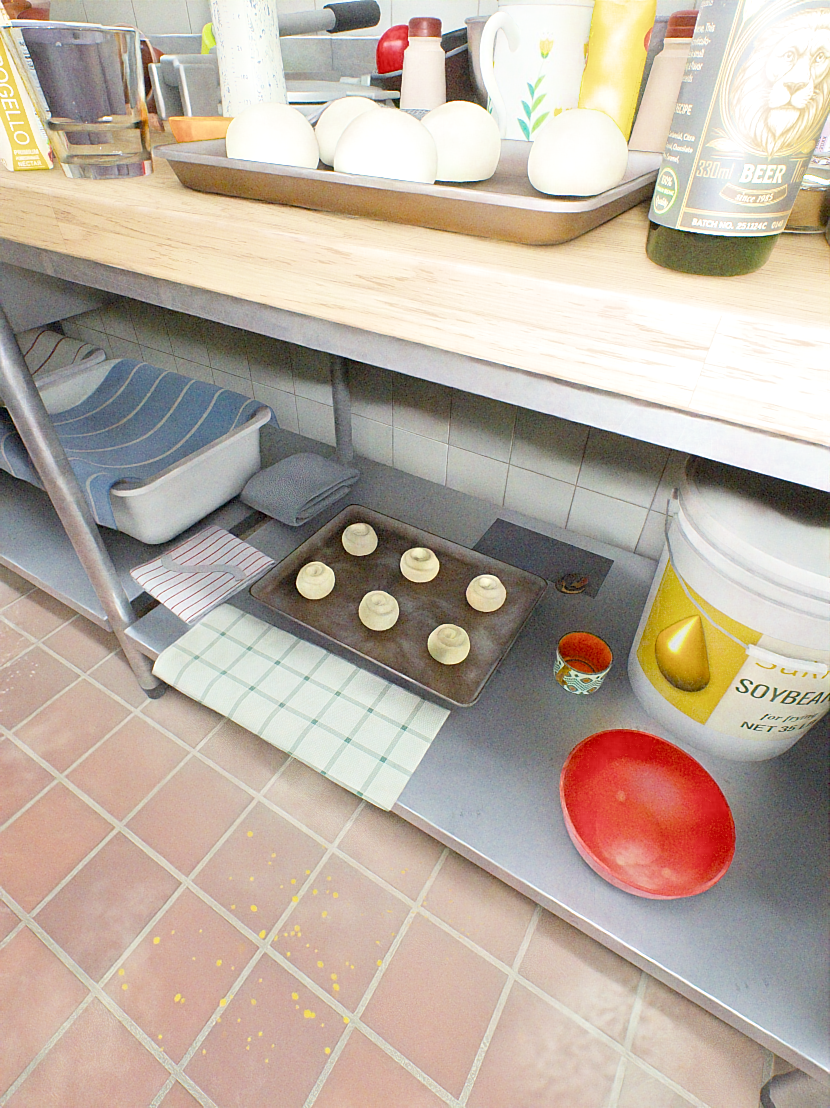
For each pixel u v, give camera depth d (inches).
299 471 50.51
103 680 46.13
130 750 41.58
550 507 49.72
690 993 24.84
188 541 45.21
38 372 58.30
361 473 53.93
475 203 12.23
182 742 42.21
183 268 15.17
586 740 29.90
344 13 31.06
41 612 51.55
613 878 25.43
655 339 10.04
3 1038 29.39
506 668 37.03
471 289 11.31
